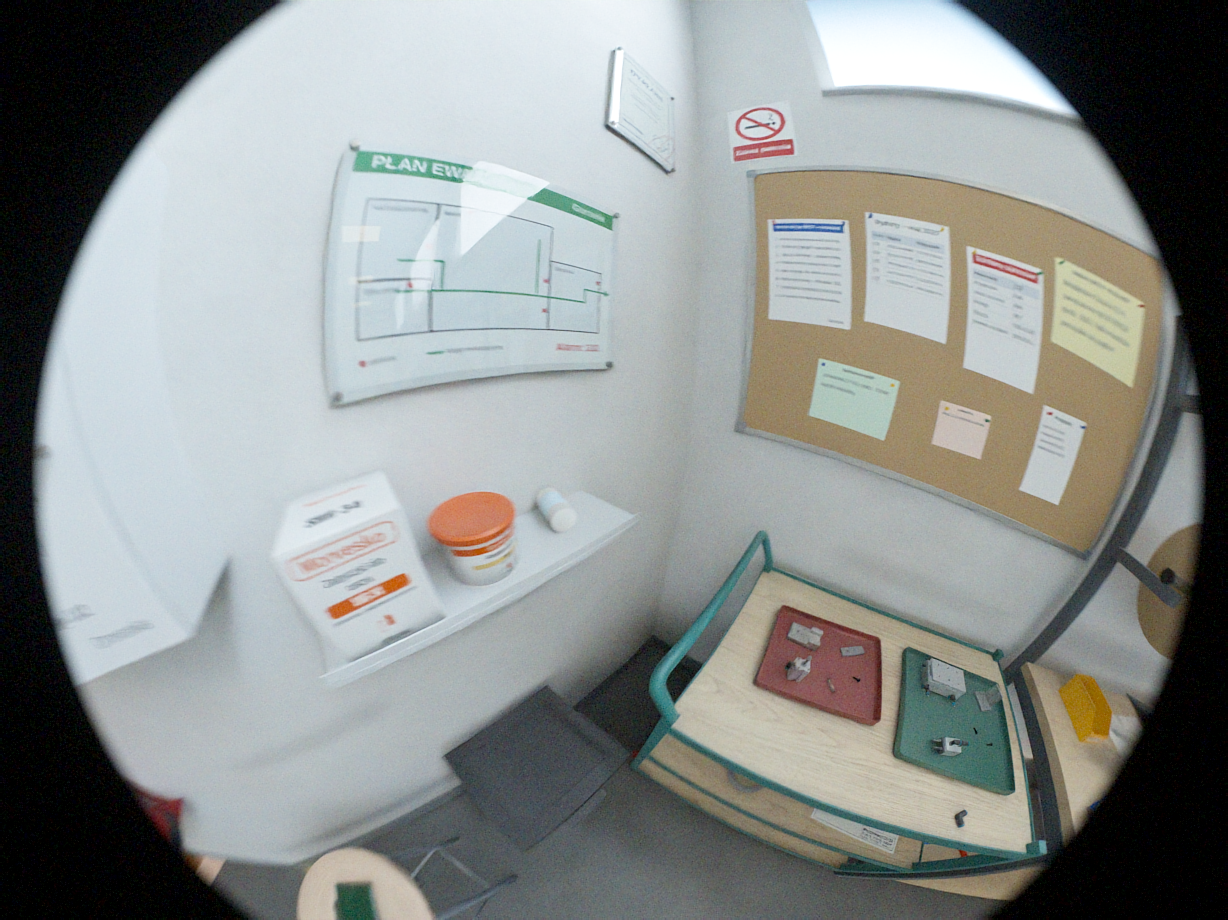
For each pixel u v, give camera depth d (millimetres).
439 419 311
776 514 725
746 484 769
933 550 406
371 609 174
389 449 269
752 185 426
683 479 915
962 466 324
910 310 326
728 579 520
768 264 513
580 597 677
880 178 215
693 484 894
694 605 1035
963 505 329
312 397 176
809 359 541
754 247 512
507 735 466
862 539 556
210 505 87
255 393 119
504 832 229
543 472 475
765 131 314
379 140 87
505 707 568
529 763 405
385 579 185
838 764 203
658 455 750
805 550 682
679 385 727
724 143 401
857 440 513
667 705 325
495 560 296
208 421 77
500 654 509
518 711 541
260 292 87
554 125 210
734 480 792
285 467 165
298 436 172
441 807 399
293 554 113
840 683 350
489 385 352
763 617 558
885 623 456
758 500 754
